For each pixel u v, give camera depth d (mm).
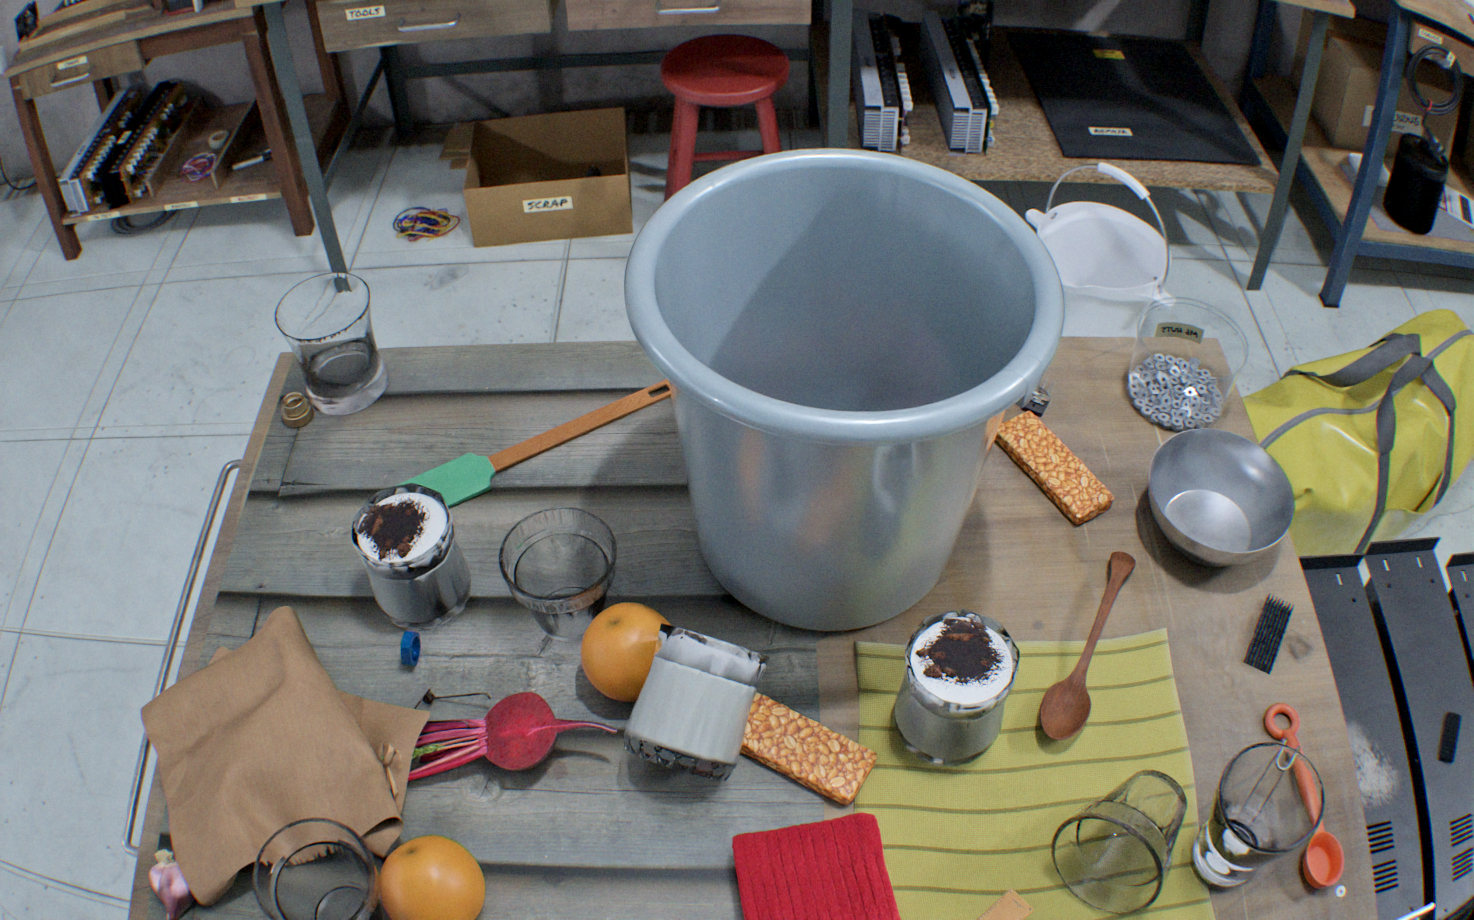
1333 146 2498
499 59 2823
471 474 1005
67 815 1646
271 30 1989
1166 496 968
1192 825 770
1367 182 2147
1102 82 2479
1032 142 2330
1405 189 2217
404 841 784
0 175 2960
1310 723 819
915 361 941
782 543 803
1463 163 2487
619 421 1051
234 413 2266
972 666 777
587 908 752
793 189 862
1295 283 2468
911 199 854
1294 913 712
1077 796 795
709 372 698
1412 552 1357
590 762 828
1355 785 776
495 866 773
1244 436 1023
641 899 756
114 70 2258
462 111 2934
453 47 2792
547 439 1032
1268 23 2578
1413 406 1824
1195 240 2567
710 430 756
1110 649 876
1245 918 716
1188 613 896
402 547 849
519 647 895
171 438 2225
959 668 776
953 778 811
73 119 2852
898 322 929
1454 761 1137
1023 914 735
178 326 2458
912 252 882
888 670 873
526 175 2765
